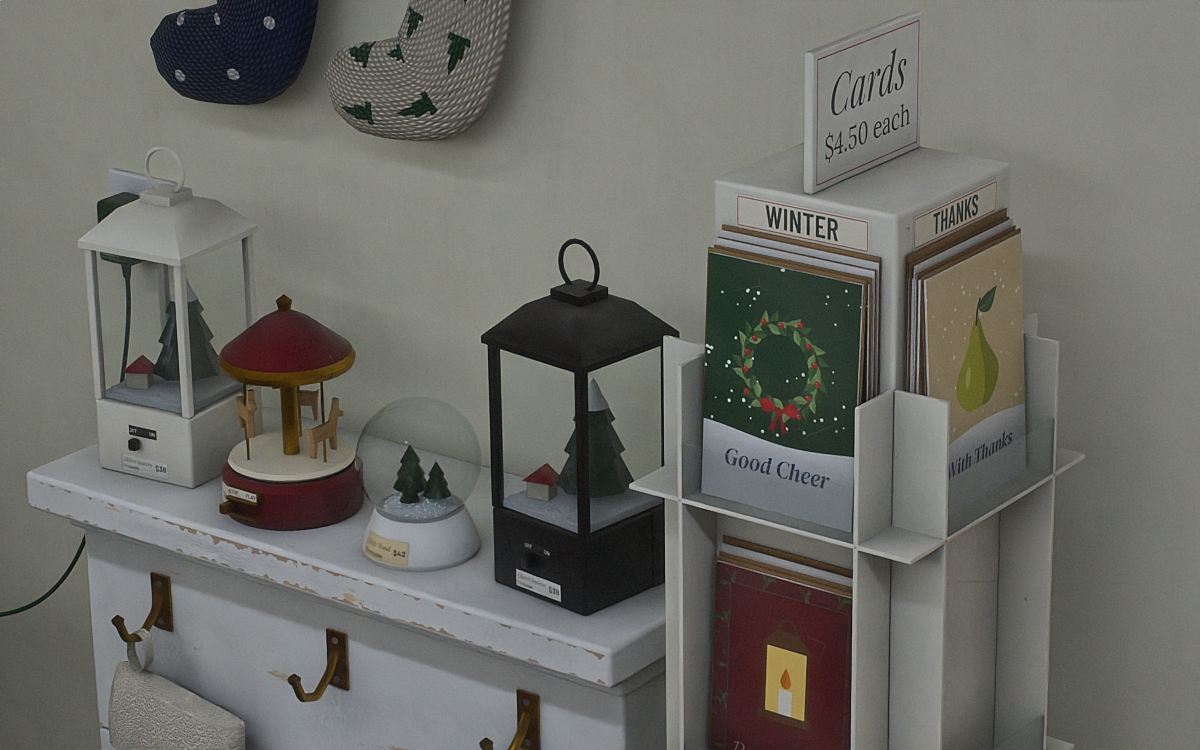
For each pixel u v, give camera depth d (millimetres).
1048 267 2557
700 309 2778
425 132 2834
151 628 2986
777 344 2327
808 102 2284
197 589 2934
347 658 2840
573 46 2780
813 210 2300
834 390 2306
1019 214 2560
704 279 2766
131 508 2888
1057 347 2390
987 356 2359
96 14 3117
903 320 2294
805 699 2409
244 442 2885
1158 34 2442
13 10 3185
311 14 2884
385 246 2977
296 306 3067
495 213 2886
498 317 2918
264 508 2819
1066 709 2667
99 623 3029
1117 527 2587
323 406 2822
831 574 2377
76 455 2995
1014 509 2453
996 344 2367
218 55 2948
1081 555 2615
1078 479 2597
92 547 3004
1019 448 2415
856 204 2284
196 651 2958
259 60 2923
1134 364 2535
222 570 2890
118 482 2933
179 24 2973
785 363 2326
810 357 2312
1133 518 2576
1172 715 2606
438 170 2912
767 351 2333
